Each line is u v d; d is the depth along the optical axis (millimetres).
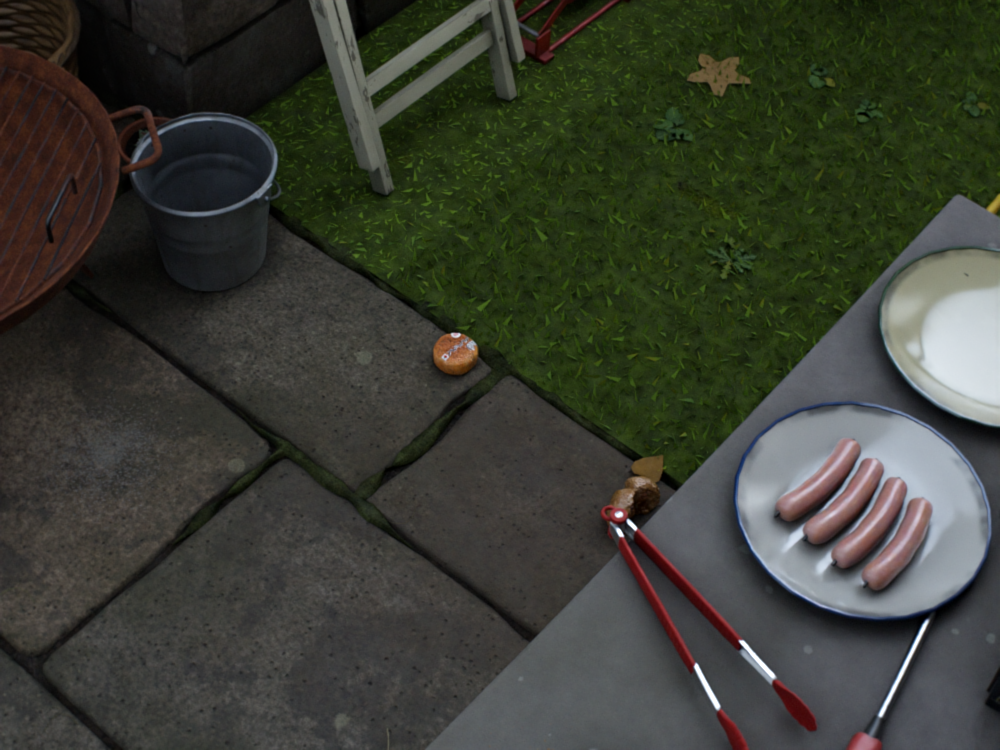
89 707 2304
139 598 2422
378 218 2929
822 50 3278
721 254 2900
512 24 3043
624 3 3346
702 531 1499
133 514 2516
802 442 1553
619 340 2768
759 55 3260
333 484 2563
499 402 2680
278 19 3013
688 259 2896
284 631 2398
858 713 1385
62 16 2903
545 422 2658
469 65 3202
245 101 3064
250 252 2771
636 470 2596
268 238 2893
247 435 2622
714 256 2903
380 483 2579
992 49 3314
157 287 2813
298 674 2354
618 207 2970
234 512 2526
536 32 3191
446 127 3086
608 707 1382
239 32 2951
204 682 2338
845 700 1392
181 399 2660
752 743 1364
